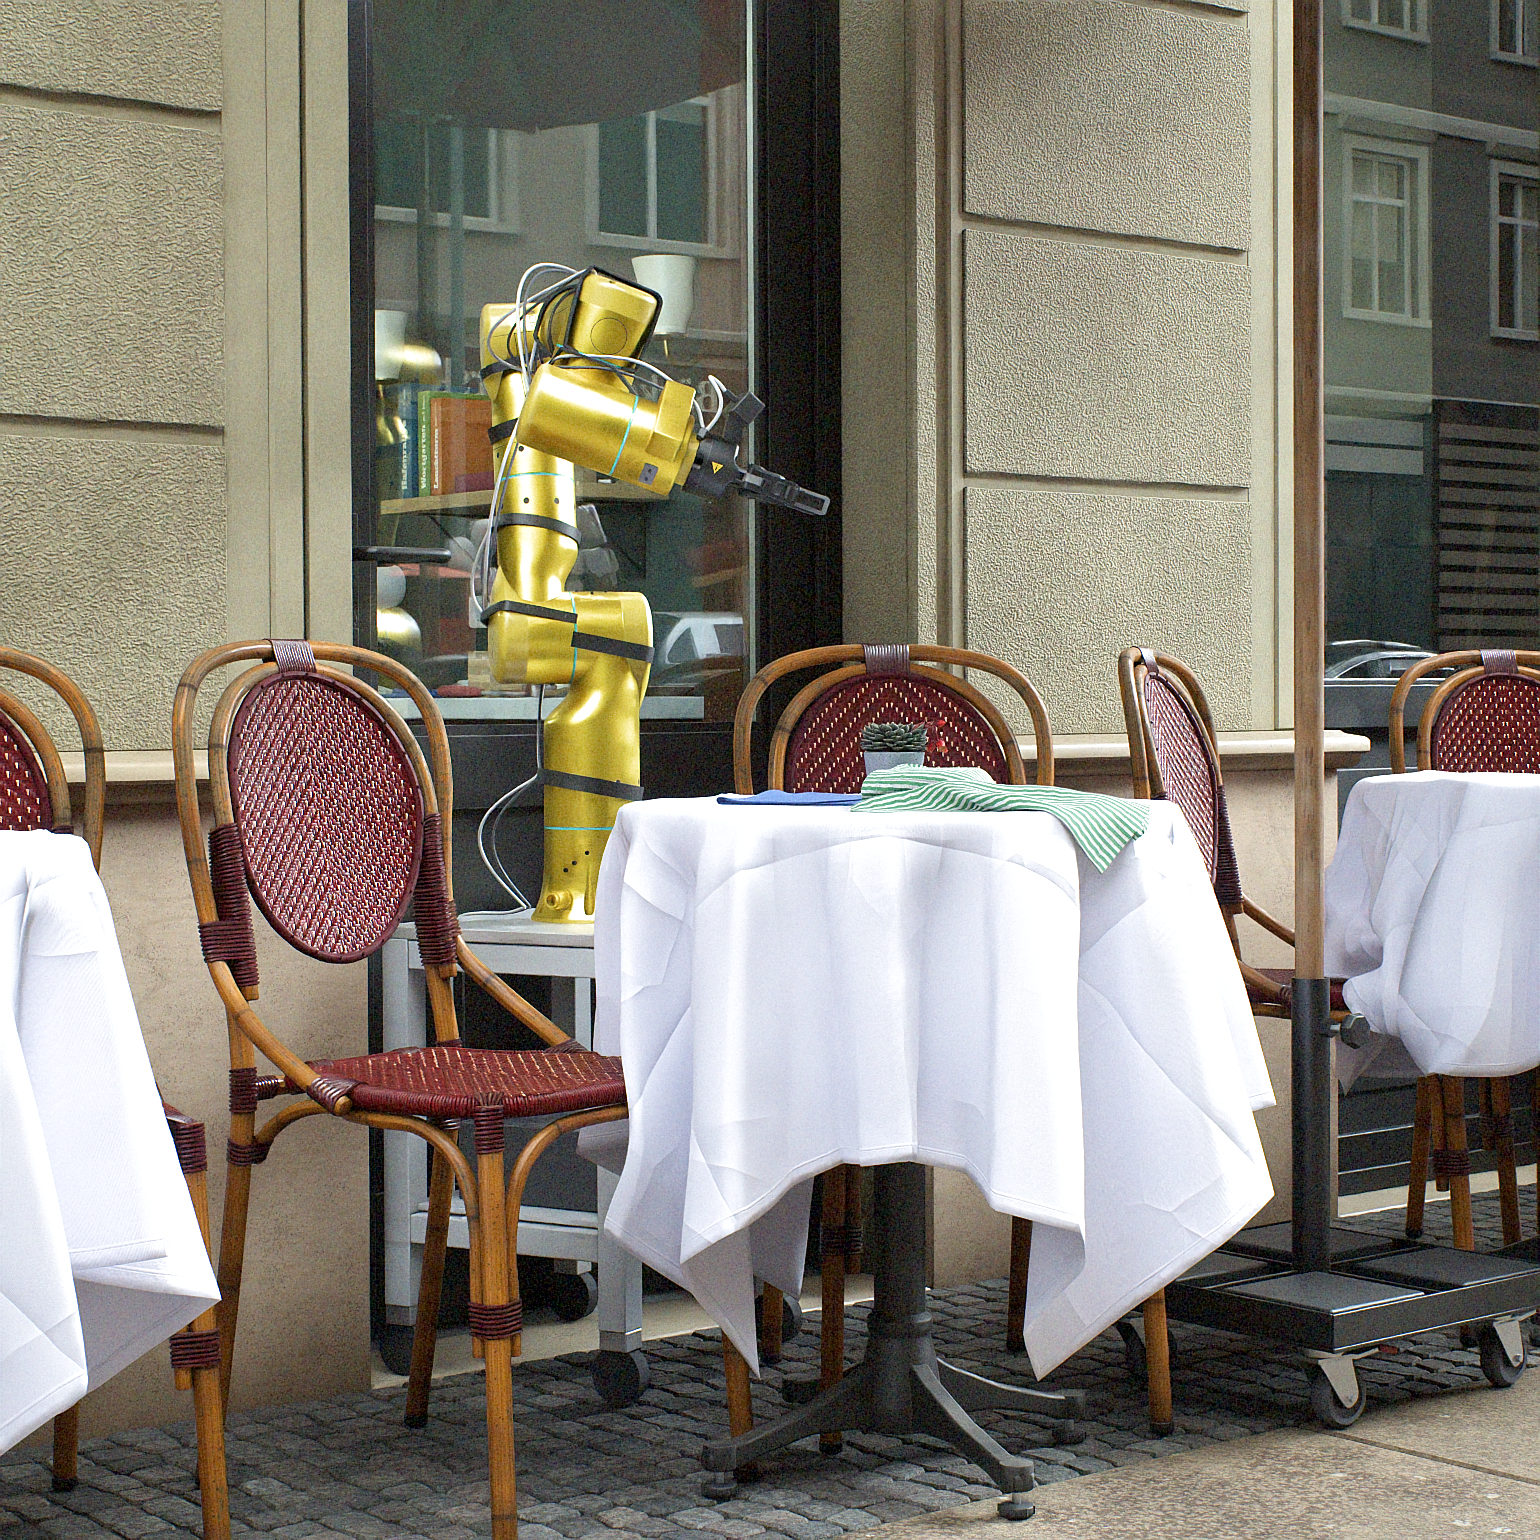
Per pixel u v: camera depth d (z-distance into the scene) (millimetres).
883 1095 2972
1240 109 4787
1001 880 3015
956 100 4401
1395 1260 3720
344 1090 3101
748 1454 3235
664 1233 3188
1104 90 4590
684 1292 4305
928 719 3904
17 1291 2292
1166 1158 3121
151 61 3564
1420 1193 4715
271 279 3678
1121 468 4623
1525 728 4781
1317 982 3681
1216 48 4749
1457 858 3868
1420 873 3947
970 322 4417
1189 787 4357
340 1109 3088
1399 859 3960
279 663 3385
